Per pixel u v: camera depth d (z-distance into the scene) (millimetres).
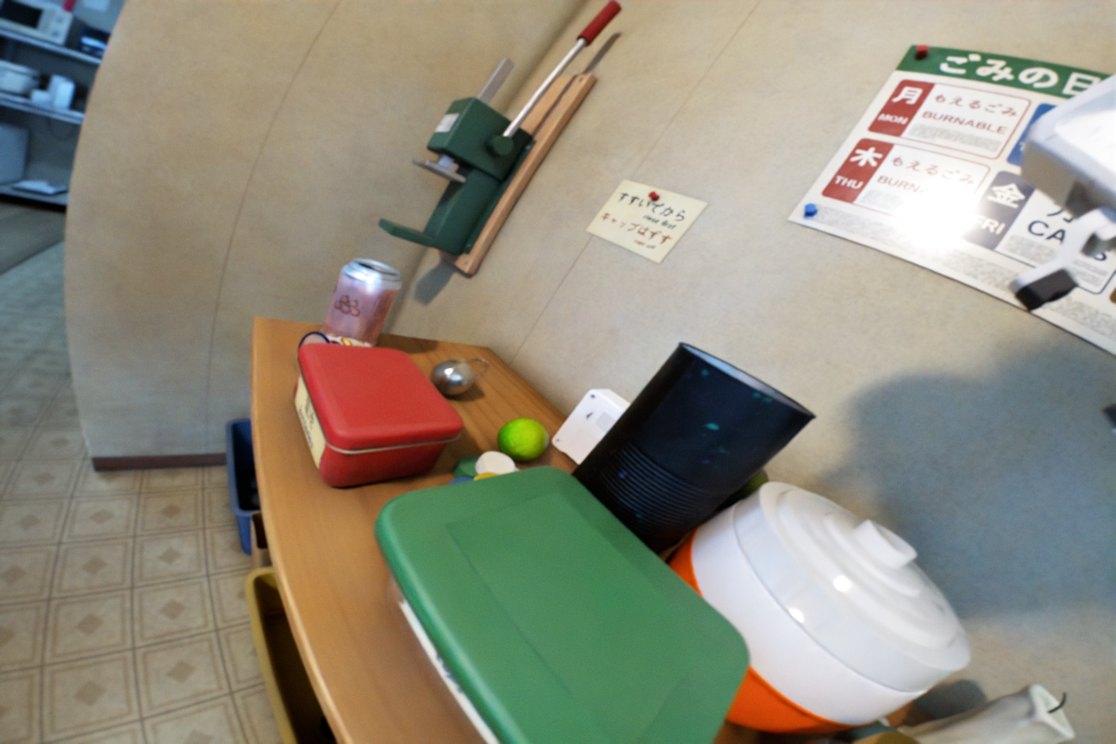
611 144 477
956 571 198
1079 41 127
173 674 348
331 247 680
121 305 467
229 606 516
